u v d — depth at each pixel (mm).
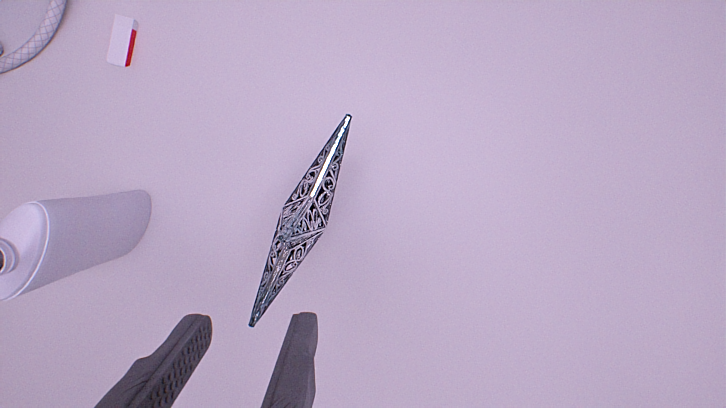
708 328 501
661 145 476
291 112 462
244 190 470
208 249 476
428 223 479
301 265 481
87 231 361
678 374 507
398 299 488
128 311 481
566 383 505
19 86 451
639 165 478
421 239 481
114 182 465
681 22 462
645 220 485
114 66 452
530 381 503
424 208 477
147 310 482
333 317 488
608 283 492
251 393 496
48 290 476
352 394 499
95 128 458
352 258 481
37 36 432
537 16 457
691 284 495
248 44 453
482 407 505
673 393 509
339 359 494
